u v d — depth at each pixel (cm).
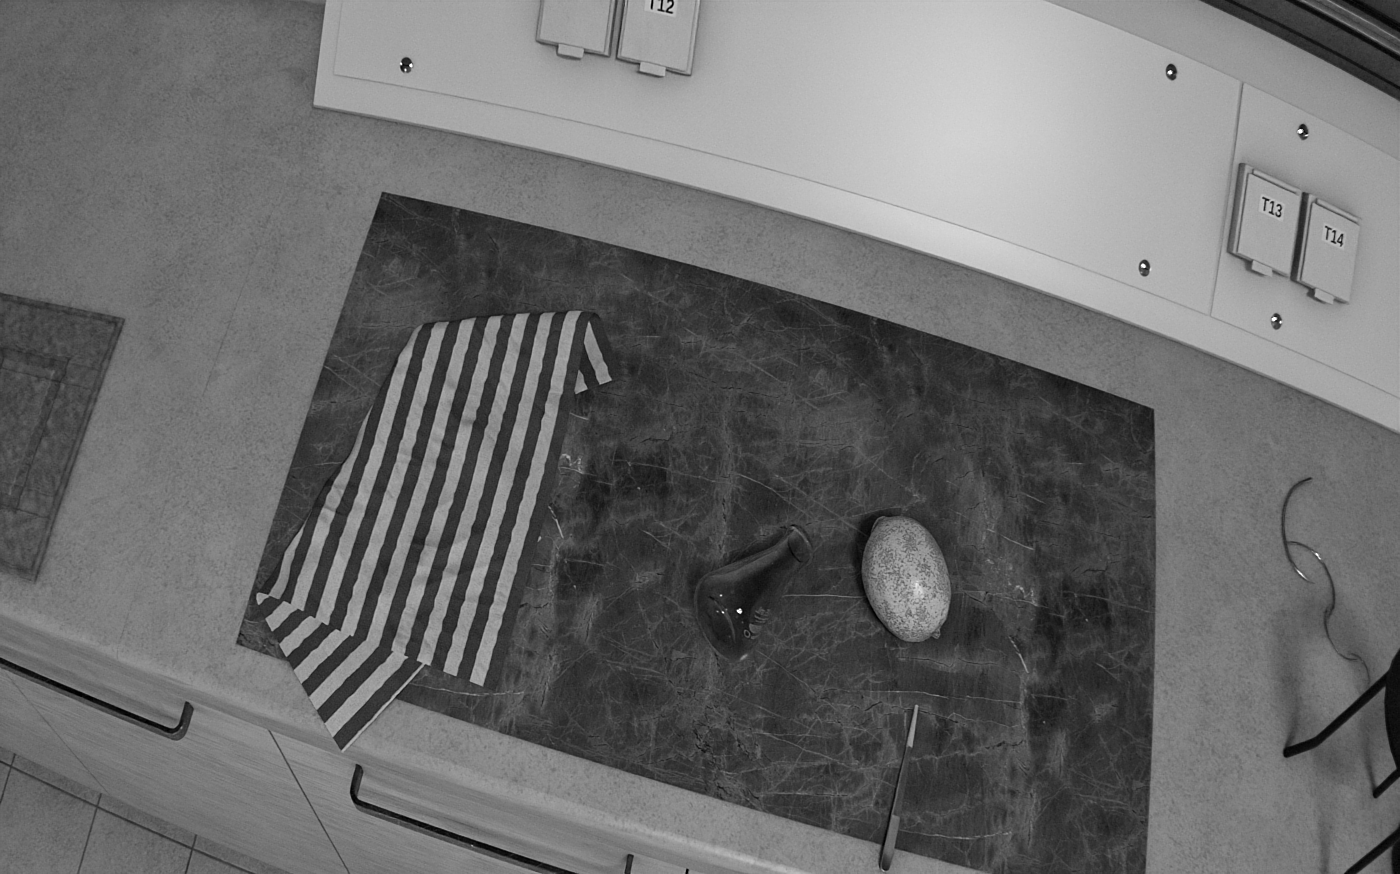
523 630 104.3
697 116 120.2
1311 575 103.0
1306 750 92.9
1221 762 96.5
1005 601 103.5
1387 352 107.1
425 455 110.2
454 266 119.3
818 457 109.7
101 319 118.8
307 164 125.7
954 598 103.8
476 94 124.5
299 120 128.3
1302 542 104.4
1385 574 102.5
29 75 134.9
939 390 112.0
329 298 118.7
